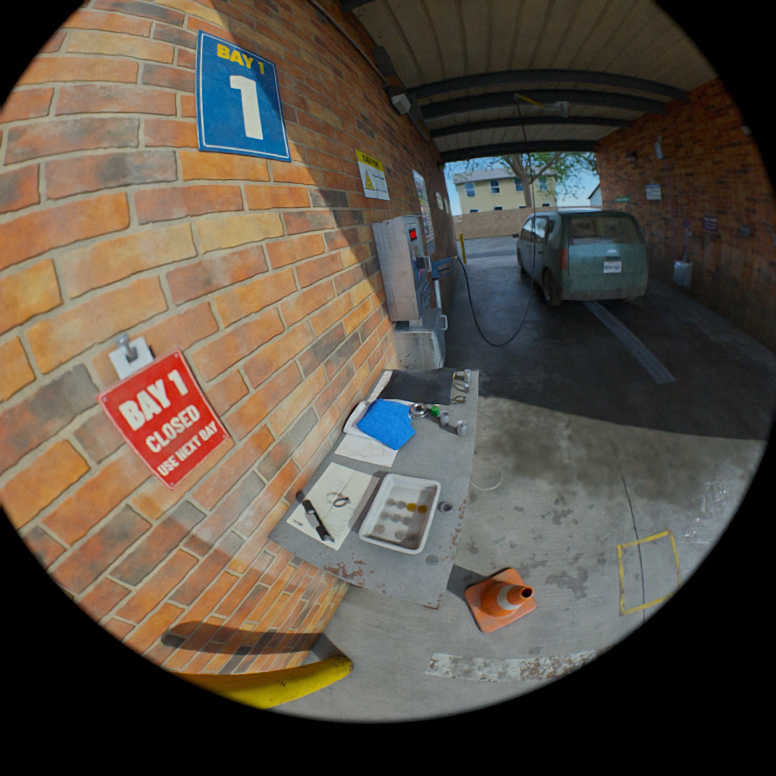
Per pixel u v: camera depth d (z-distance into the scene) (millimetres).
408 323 1330
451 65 1824
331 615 463
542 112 2828
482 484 1082
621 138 2592
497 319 3125
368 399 906
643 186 2479
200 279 366
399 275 1122
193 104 289
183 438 273
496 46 1341
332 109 781
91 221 175
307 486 550
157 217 280
